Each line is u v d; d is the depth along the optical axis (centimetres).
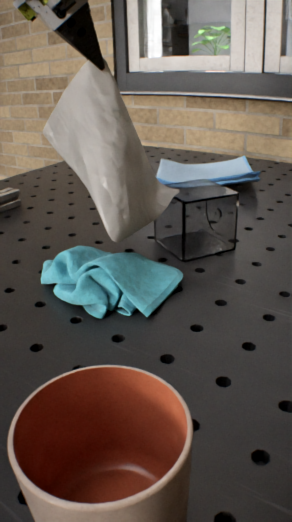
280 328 35.2
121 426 21.9
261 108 119.7
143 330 35.6
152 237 55.2
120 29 139.7
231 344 33.5
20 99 187.0
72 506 12.9
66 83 164.7
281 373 30.0
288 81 112.4
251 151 127.7
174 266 46.7
